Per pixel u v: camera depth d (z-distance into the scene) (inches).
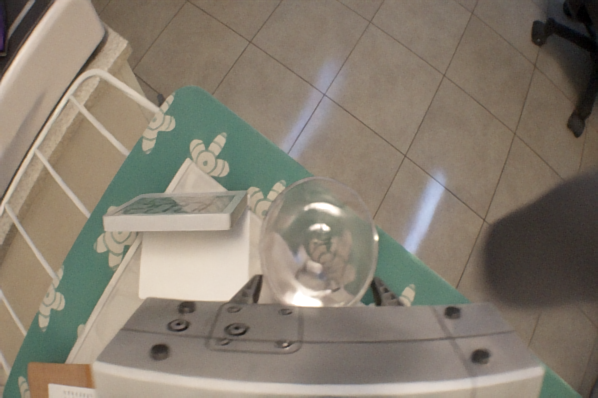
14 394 12.11
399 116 53.89
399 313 5.34
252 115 53.85
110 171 24.23
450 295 13.42
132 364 4.02
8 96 14.81
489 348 4.34
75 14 16.62
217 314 5.25
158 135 15.05
